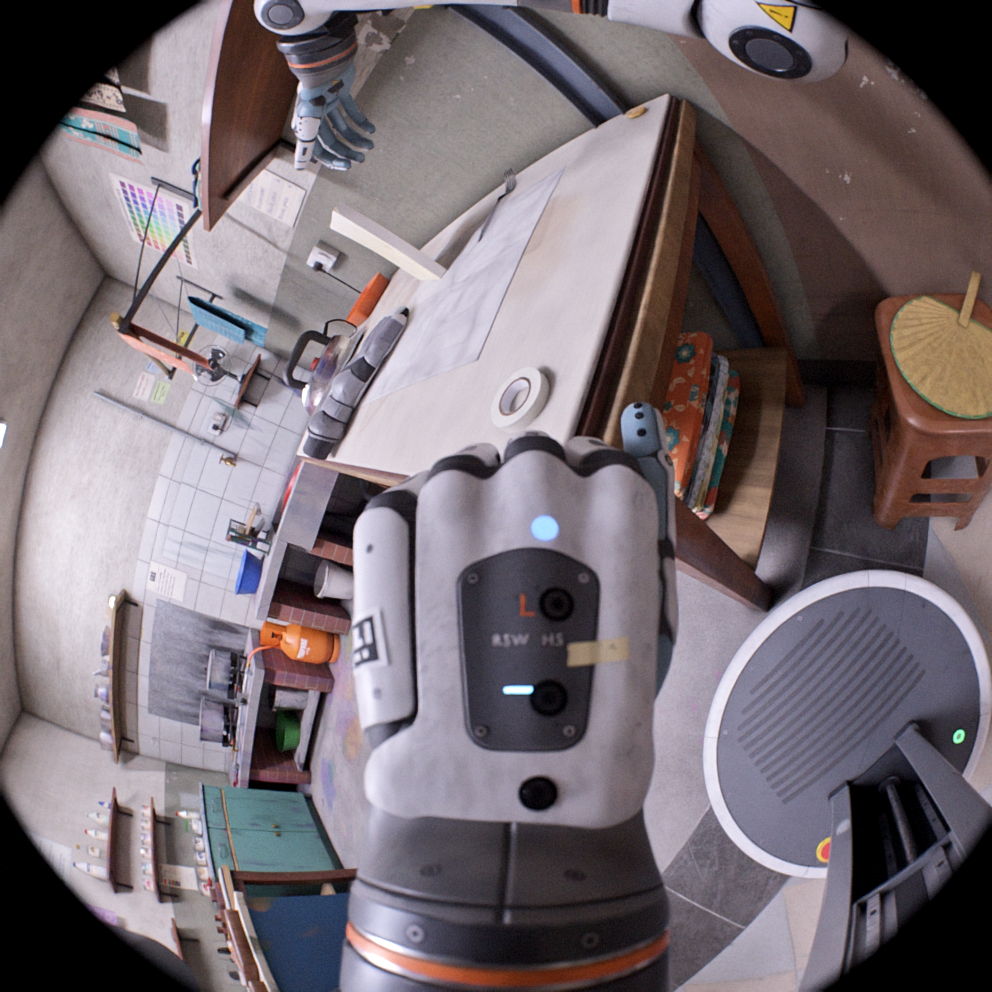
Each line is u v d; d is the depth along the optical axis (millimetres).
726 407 642
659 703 816
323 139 260
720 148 342
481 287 398
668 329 296
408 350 506
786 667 456
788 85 177
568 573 78
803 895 315
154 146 399
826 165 261
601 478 91
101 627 1506
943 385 253
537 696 64
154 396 1690
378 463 426
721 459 627
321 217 779
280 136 473
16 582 995
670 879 555
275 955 254
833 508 658
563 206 336
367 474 504
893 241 288
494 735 62
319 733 2156
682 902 495
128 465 1631
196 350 1825
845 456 659
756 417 641
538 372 242
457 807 54
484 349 330
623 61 257
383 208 721
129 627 1663
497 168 543
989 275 165
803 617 465
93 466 1451
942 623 275
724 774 450
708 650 782
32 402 956
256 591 1980
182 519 1915
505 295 344
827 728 362
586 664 68
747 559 580
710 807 601
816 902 280
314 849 1481
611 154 310
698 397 573
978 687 184
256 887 1010
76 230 687
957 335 229
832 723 360
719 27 62
